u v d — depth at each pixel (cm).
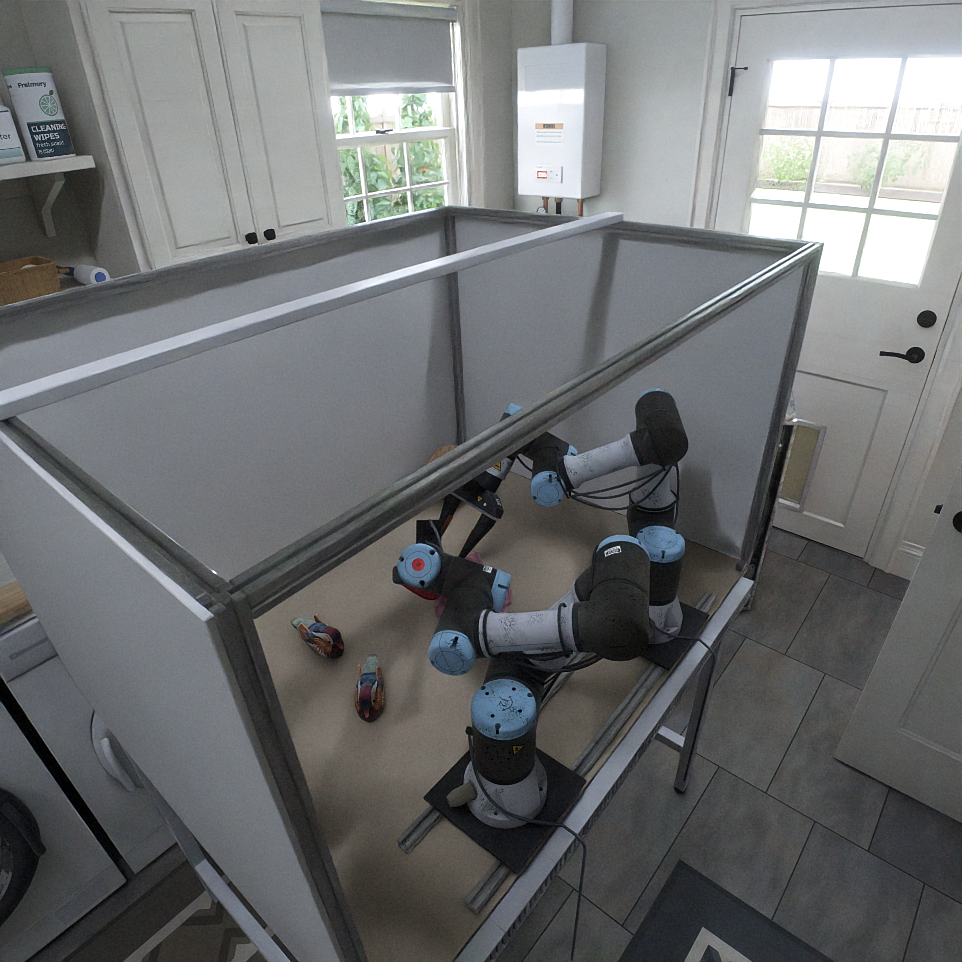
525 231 144.0
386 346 154.6
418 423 172.8
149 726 68.6
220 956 154.2
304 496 149.8
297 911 58.1
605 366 60.7
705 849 174.2
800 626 245.7
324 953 59.5
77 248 179.9
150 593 38.3
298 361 136.2
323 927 52.4
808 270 107.9
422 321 161.4
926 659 161.6
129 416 111.8
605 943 155.1
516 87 289.9
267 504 142.1
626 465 108.4
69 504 43.5
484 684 88.3
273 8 166.7
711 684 162.5
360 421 156.0
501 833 90.2
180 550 37.9
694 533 149.8
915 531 257.0
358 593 140.0
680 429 103.6
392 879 87.6
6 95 154.8
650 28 241.2
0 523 82.5
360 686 111.1
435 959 78.7
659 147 259.7
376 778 101.3
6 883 137.1
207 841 83.9
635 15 242.6
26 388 57.7
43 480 46.5
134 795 162.0
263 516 142.3
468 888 86.2
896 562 266.0
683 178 258.8
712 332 125.8
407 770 102.4
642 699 112.7
